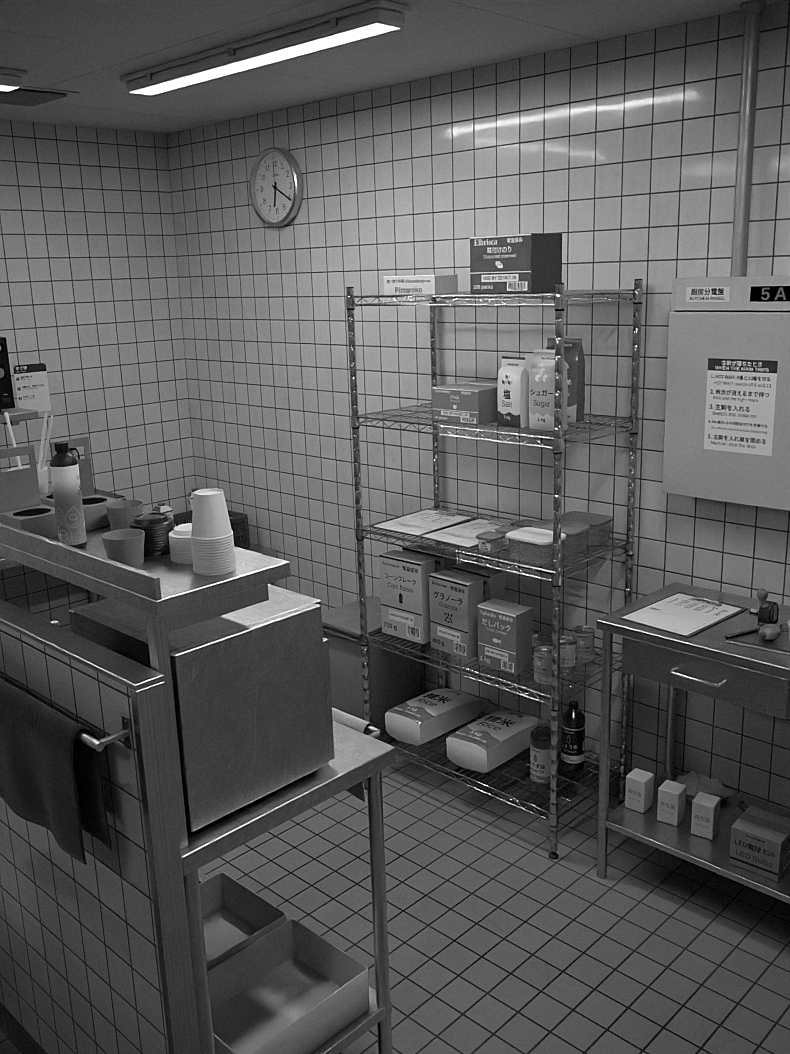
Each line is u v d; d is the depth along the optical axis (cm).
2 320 411.2
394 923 283.7
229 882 256.8
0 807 215.3
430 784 360.0
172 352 473.1
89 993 201.0
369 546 412.1
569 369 301.0
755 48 256.9
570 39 290.4
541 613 354.2
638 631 272.1
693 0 251.6
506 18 263.7
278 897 297.3
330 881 304.4
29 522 197.0
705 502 300.0
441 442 371.4
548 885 298.9
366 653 357.6
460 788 356.6
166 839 168.6
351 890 299.6
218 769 179.4
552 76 307.0
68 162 421.2
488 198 333.5
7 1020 242.6
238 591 171.9
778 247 269.1
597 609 336.5
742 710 305.6
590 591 337.0
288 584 457.2
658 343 300.2
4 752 183.1
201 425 480.5
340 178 380.4
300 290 409.8
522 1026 243.6
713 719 313.5
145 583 161.0
